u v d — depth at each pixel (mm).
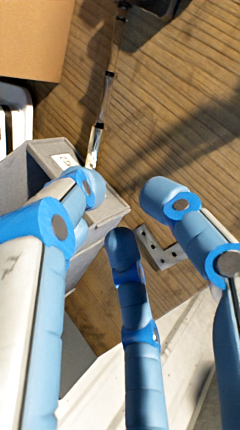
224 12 171
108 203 281
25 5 222
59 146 315
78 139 314
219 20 175
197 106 203
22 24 230
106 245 137
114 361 536
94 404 470
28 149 286
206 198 222
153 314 320
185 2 186
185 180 231
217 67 184
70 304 475
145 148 250
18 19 225
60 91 309
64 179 81
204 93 196
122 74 241
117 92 252
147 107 234
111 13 229
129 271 131
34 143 292
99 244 322
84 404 460
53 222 57
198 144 212
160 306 307
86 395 470
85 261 340
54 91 317
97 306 409
